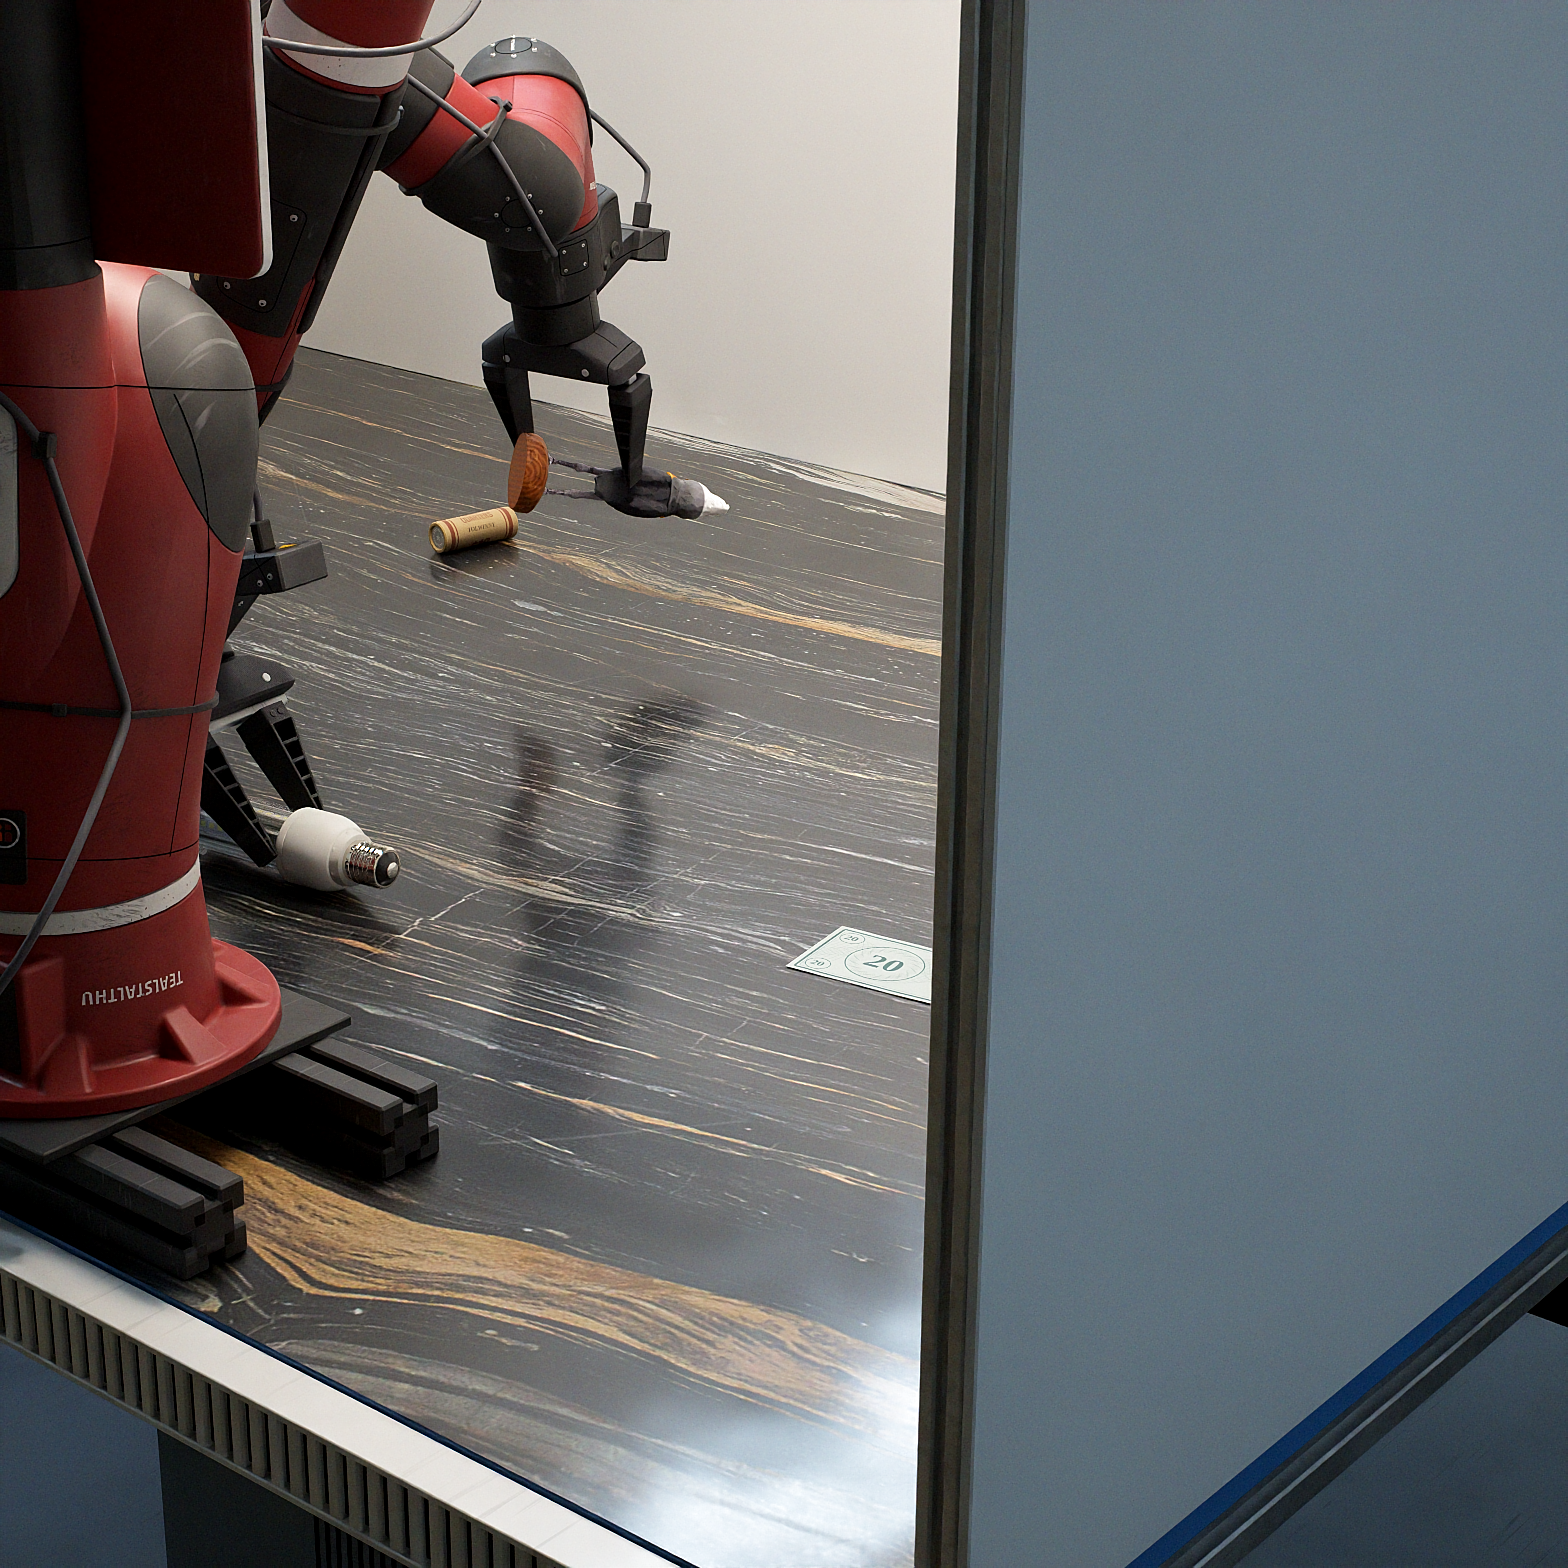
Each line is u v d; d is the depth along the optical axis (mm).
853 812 2012
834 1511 1295
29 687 1483
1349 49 1108
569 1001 1747
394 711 2179
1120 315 1033
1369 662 1235
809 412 2762
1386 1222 1379
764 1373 1393
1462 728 1317
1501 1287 1571
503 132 2009
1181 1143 1209
